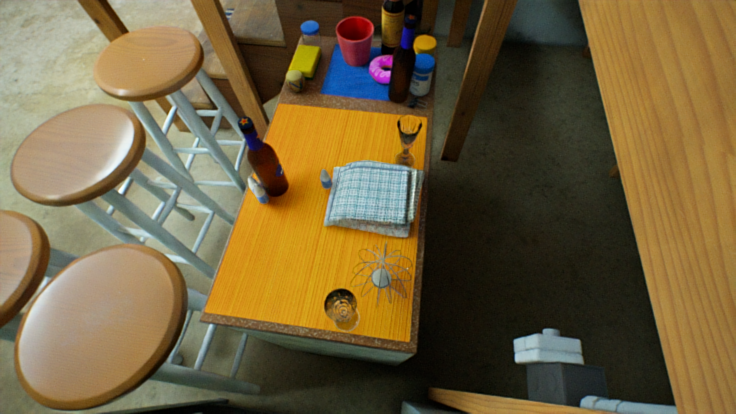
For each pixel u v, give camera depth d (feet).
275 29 4.329
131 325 2.173
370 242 2.393
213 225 5.179
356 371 4.210
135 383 2.028
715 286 0.670
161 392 4.137
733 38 0.694
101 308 2.228
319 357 4.291
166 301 2.233
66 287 2.290
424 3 6.527
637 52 0.987
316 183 2.629
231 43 4.193
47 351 2.105
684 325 0.728
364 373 4.198
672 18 0.867
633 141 0.959
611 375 4.145
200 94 5.590
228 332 4.449
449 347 4.322
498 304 4.562
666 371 4.156
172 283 2.289
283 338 2.525
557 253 4.883
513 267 4.797
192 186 3.877
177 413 3.225
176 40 3.478
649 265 0.846
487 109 6.185
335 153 2.760
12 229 2.498
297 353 4.317
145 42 3.477
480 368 4.204
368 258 2.338
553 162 5.620
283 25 4.065
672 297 0.767
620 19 1.089
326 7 3.789
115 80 3.216
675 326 0.750
